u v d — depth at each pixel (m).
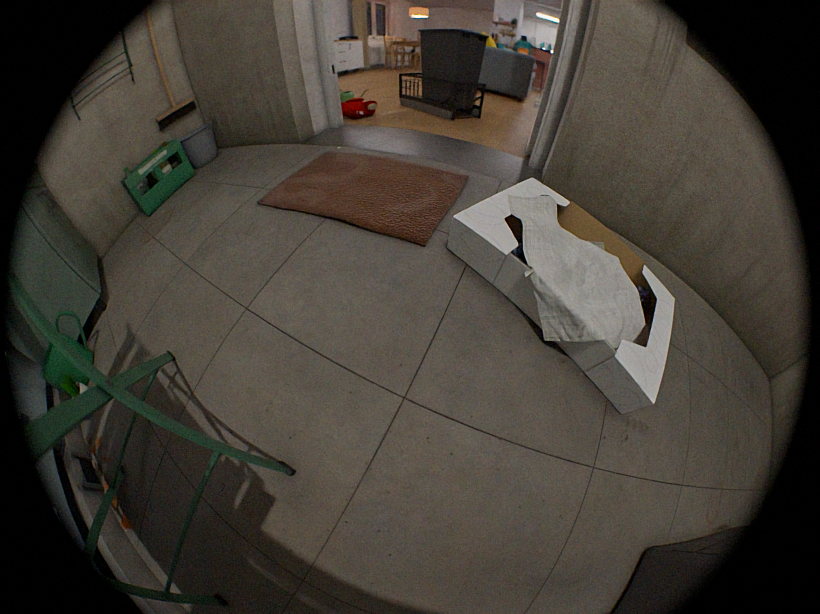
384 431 0.359
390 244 0.557
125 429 0.283
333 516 0.283
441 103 1.059
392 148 0.839
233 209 0.670
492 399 0.384
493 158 0.824
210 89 0.677
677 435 0.298
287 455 0.329
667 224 0.473
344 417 0.368
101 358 0.363
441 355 0.424
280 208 0.644
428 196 0.644
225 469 0.300
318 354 0.422
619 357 0.313
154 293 0.494
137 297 0.488
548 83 0.546
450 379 0.403
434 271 0.517
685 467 0.247
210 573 0.168
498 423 0.363
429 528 0.278
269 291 0.490
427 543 0.264
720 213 0.275
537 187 0.555
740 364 0.347
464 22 3.469
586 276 0.455
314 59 0.655
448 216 0.614
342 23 2.273
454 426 0.363
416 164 0.751
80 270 0.299
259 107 0.780
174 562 0.103
